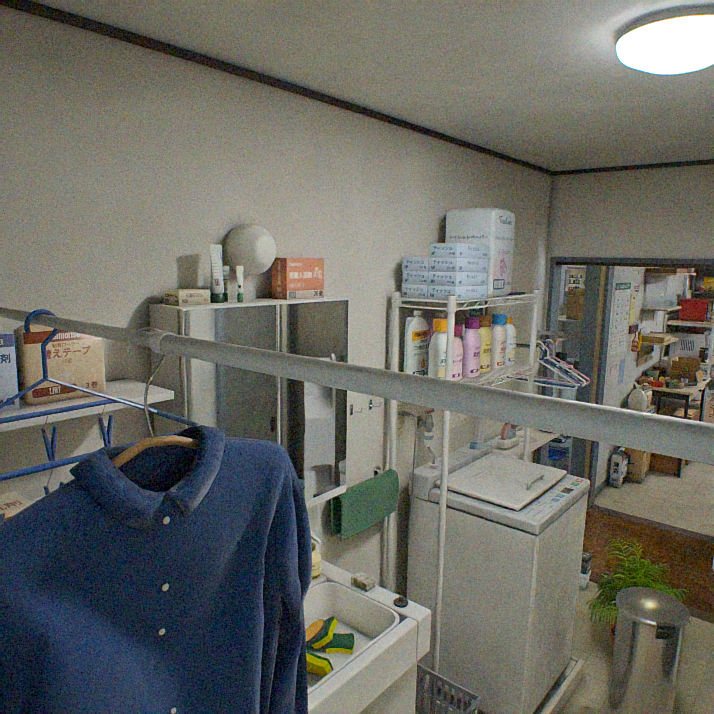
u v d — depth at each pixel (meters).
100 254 1.325
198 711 0.802
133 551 0.681
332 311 1.736
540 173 3.111
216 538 0.761
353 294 2.032
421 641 1.700
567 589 2.345
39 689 0.601
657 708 2.057
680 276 6.168
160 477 0.724
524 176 2.964
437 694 2.426
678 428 0.312
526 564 2.031
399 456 2.374
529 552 2.019
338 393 1.802
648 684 2.048
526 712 2.148
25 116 1.168
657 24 1.151
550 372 3.418
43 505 0.597
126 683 0.693
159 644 0.754
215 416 1.448
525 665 2.080
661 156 2.686
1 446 1.208
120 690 0.684
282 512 0.851
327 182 1.867
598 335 4.174
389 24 1.250
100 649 0.662
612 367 4.564
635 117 1.989
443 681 2.173
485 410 0.385
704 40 1.143
